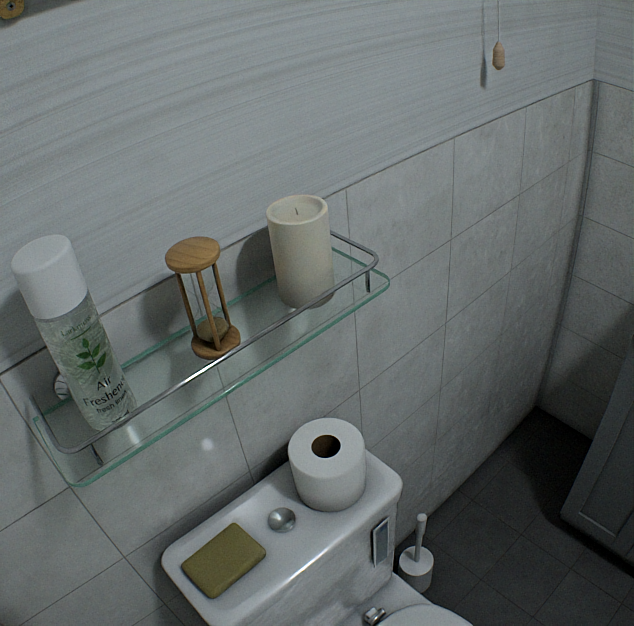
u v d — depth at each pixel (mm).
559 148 1163
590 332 1567
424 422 1257
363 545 844
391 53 694
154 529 773
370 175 770
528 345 1548
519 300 1347
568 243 1445
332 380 920
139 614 839
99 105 469
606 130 1214
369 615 979
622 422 1126
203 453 777
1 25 367
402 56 710
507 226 1128
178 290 627
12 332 503
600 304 1491
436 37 737
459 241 1012
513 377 1574
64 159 469
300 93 626
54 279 409
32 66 404
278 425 872
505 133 969
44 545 632
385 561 965
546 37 945
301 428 814
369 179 768
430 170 857
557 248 1396
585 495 1329
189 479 780
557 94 1056
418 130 802
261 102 595
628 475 1183
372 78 692
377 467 861
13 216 456
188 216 598
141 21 455
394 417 1138
